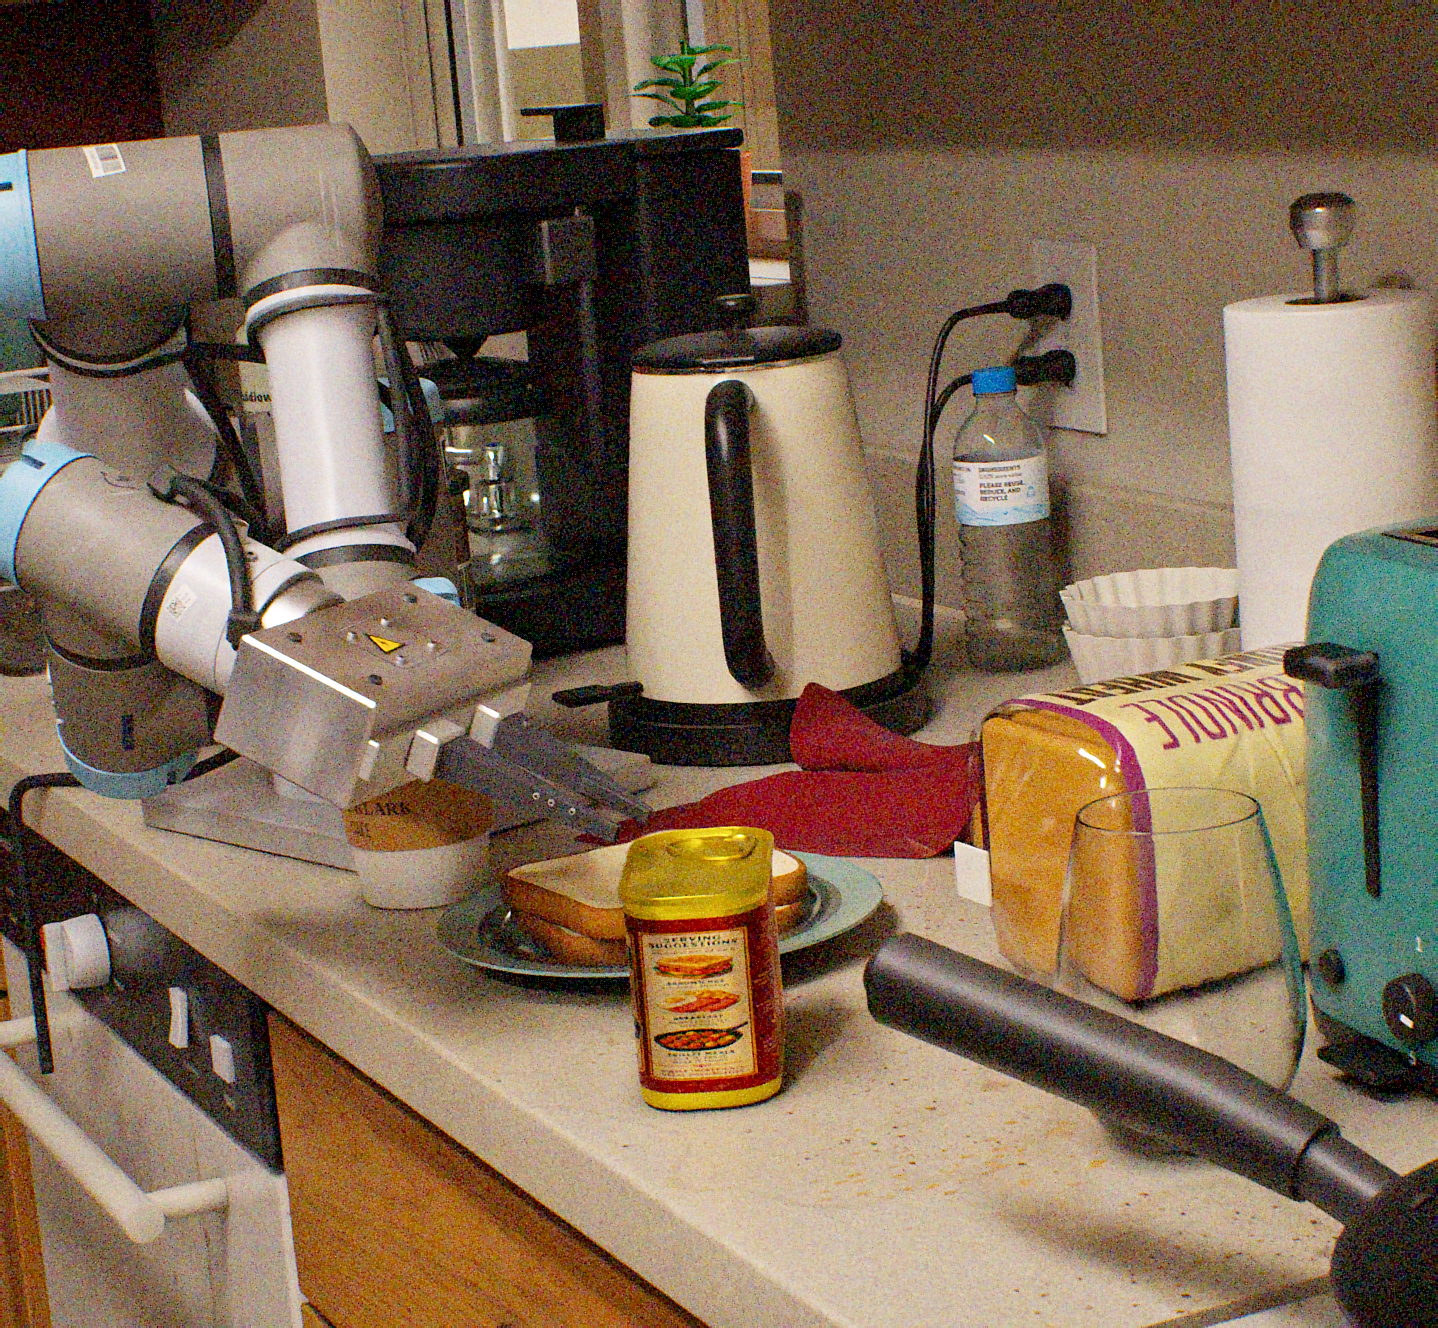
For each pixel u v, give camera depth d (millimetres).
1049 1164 1174
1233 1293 1047
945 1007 1044
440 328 2158
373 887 1591
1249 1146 976
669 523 1829
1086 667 1803
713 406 1752
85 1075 2086
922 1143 1206
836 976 1419
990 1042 1033
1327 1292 1043
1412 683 1171
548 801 1316
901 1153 1198
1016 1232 1113
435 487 1528
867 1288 1077
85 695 1440
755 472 1809
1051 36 2016
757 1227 1139
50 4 3643
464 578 2009
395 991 1454
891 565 2266
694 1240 1152
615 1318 1295
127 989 1934
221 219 1505
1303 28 1786
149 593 1372
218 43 3490
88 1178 1852
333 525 1477
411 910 1585
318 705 1306
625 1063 1327
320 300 1502
